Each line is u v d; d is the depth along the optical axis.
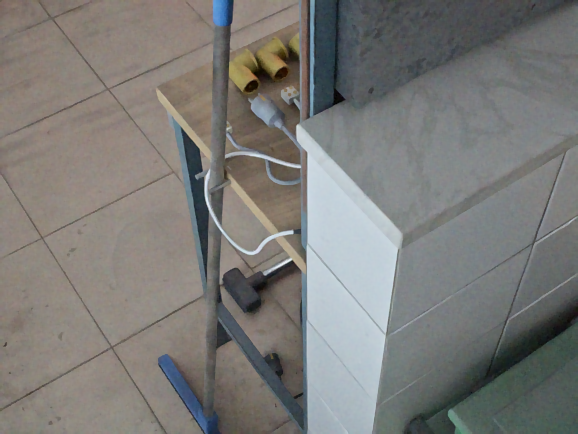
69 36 2.843
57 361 2.131
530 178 1.042
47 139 2.572
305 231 1.246
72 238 2.353
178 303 2.225
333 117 1.029
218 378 2.098
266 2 2.932
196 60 2.766
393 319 1.090
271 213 1.323
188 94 1.478
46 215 2.402
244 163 1.383
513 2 1.048
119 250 2.327
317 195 1.094
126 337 2.168
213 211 1.420
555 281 1.371
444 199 0.952
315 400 1.547
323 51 0.968
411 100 1.044
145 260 2.307
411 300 1.083
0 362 2.131
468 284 1.165
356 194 0.971
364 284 1.098
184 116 1.447
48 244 2.342
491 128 1.015
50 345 2.158
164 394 2.074
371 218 0.967
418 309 1.117
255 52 1.538
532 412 1.330
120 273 2.283
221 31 1.162
